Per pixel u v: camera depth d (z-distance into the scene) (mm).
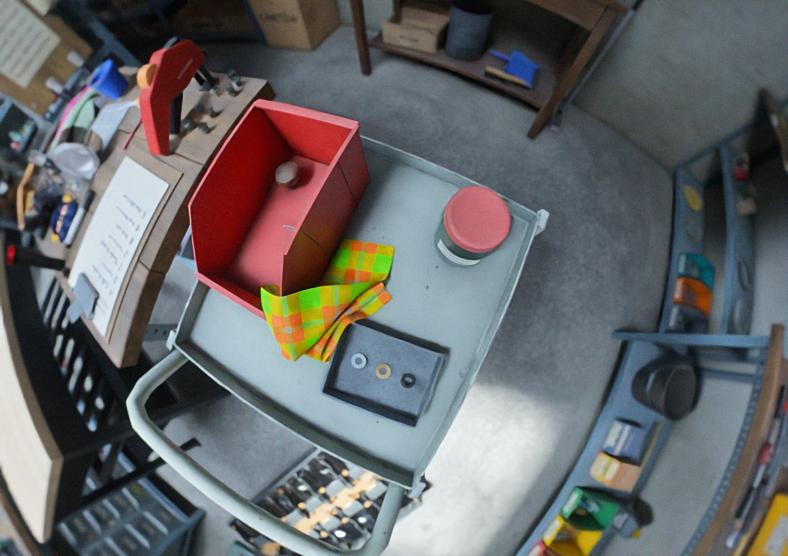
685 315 1036
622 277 1196
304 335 288
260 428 1093
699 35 504
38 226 283
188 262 992
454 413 298
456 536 1001
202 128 306
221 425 1090
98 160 311
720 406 678
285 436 1090
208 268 306
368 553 203
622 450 825
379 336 339
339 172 265
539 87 1173
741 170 722
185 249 914
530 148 1304
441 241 304
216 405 1106
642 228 1239
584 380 1120
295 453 1077
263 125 289
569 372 1128
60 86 287
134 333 293
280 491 917
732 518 233
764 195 667
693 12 442
